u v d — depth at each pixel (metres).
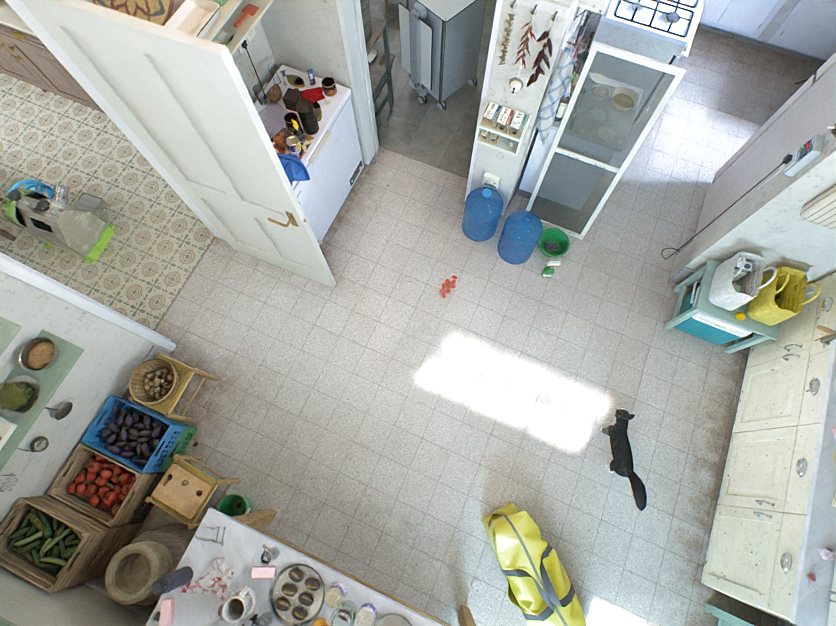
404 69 4.229
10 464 2.441
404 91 4.146
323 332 3.416
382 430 3.187
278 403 3.247
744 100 4.110
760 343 3.189
